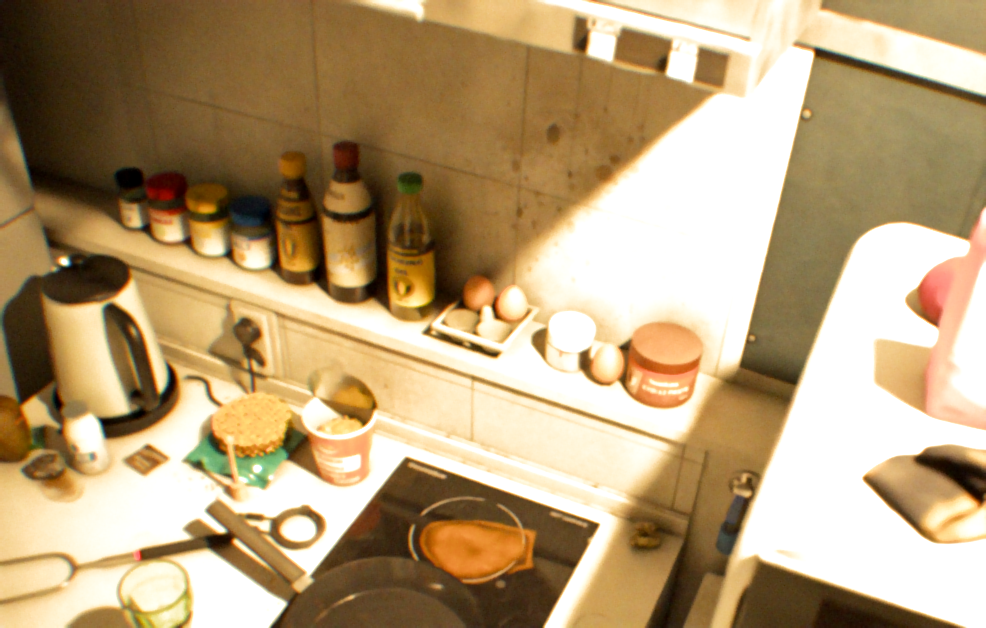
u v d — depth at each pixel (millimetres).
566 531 1327
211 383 1431
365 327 1300
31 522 1183
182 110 1311
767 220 1170
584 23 758
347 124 1251
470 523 1309
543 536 1314
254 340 1340
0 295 1296
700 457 1276
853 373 710
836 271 1193
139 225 1376
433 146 1236
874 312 776
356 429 1315
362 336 1309
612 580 1284
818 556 578
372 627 1154
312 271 1338
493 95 1167
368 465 1332
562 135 1176
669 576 1327
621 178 1191
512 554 1280
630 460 1315
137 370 1231
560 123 1166
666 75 769
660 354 1233
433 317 1340
